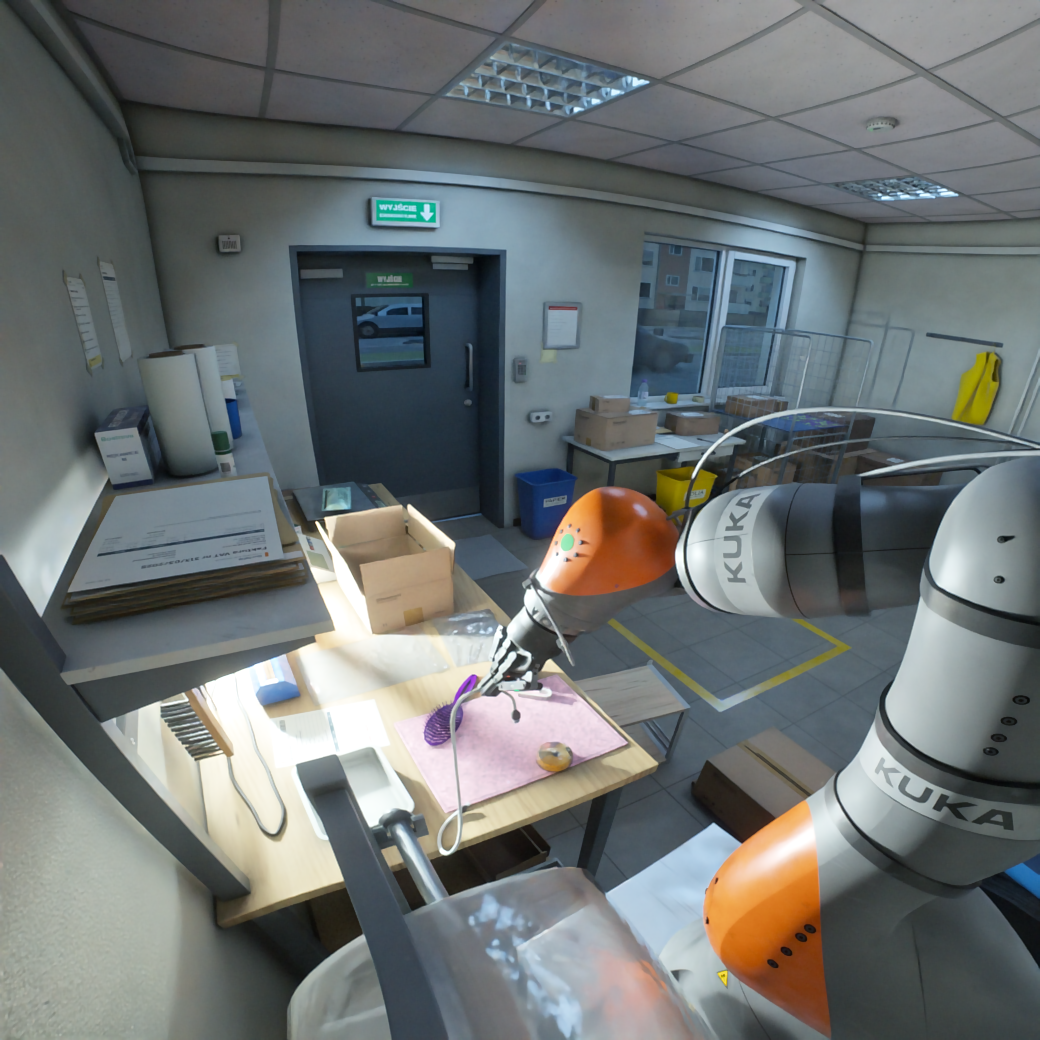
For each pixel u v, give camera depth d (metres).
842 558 0.360
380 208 2.403
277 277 2.394
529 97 1.827
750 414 3.827
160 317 2.106
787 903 0.328
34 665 0.378
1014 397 3.477
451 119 2.103
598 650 2.532
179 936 0.516
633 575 0.549
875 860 0.299
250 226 2.216
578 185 2.821
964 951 0.302
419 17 1.257
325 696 1.094
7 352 0.543
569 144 2.493
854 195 3.078
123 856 0.468
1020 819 0.261
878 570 0.364
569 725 1.042
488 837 0.808
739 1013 0.420
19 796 0.355
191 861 0.570
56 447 0.660
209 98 1.754
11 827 0.337
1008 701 0.238
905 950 0.302
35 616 0.380
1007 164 2.130
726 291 3.775
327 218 2.355
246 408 1.384
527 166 2.640
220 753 0.795
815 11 1.176
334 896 1.150
